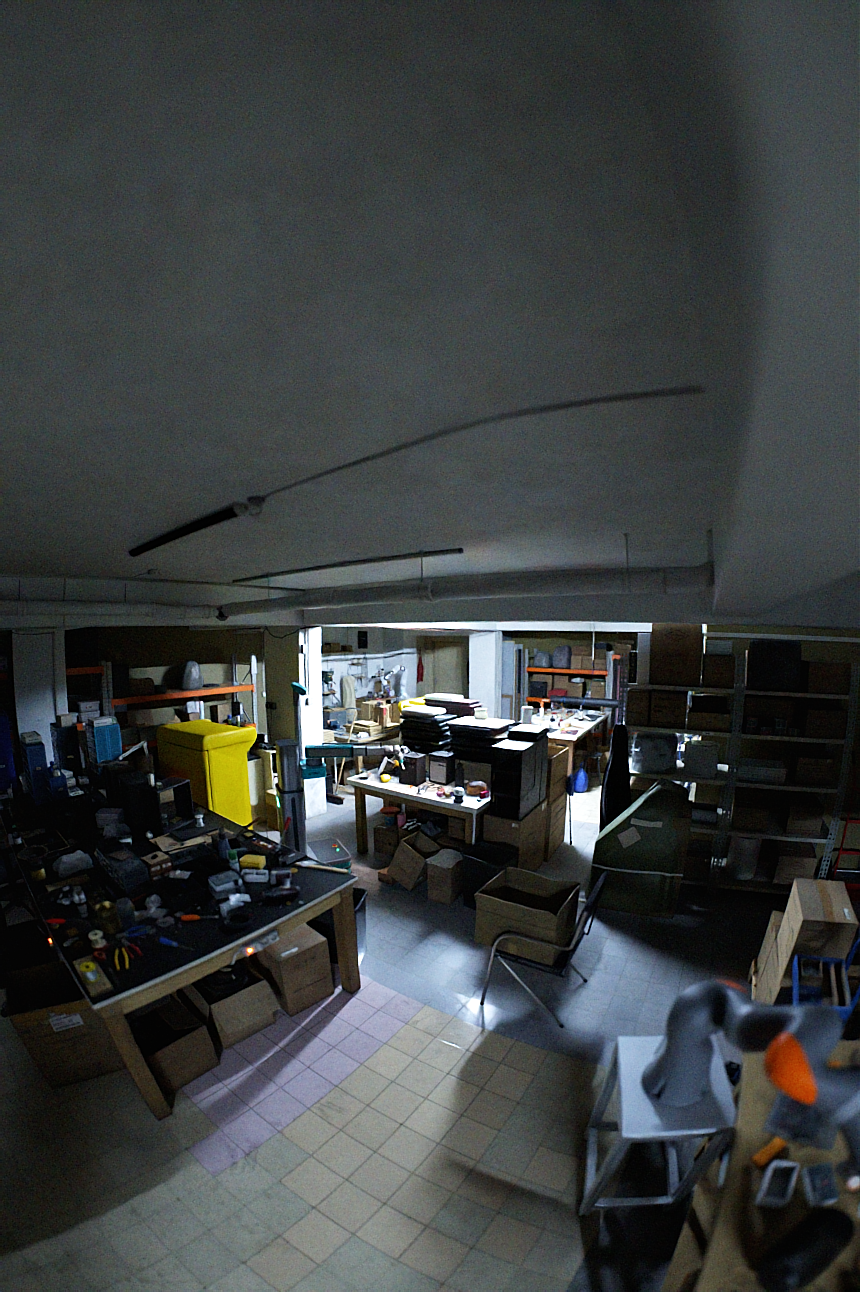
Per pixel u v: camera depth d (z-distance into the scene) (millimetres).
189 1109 1344
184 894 1925
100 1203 654
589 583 2224
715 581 1692
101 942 1478
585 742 7856
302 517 1929
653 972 2475
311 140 256
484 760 4392
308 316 594
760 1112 747
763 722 3287
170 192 282
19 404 626
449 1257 763
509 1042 2016
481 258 472
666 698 3528
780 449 306
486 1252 780
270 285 503
